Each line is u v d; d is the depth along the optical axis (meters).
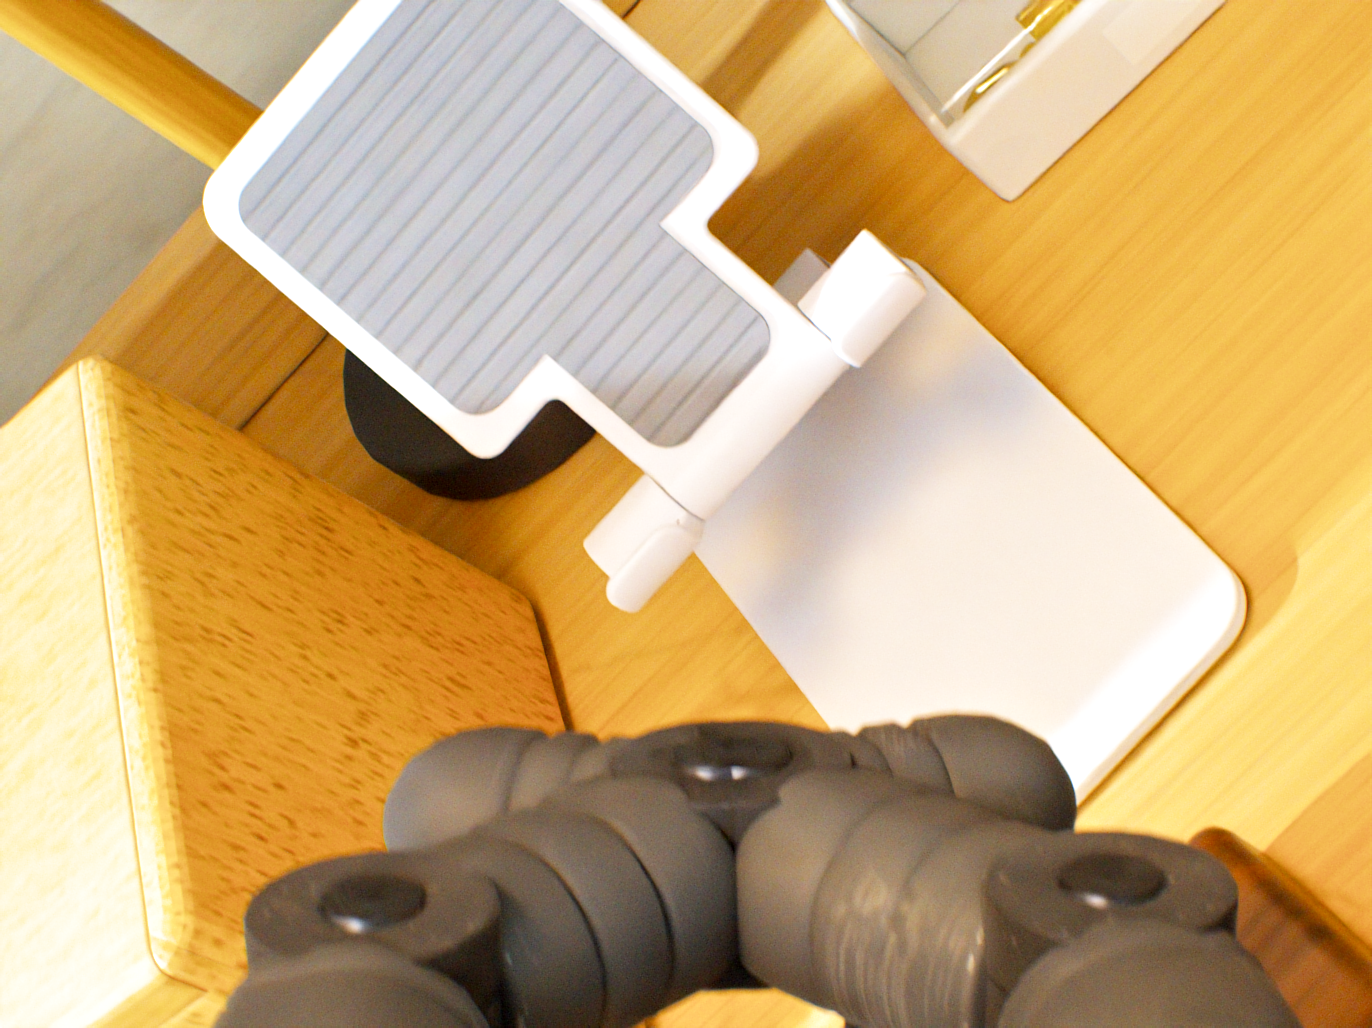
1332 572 0.379
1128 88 0.441
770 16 0.514
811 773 0.195
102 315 0.579
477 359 0.392
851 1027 0.236
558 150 0.386
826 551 0.436
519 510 0.500
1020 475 0.416
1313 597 0.379
